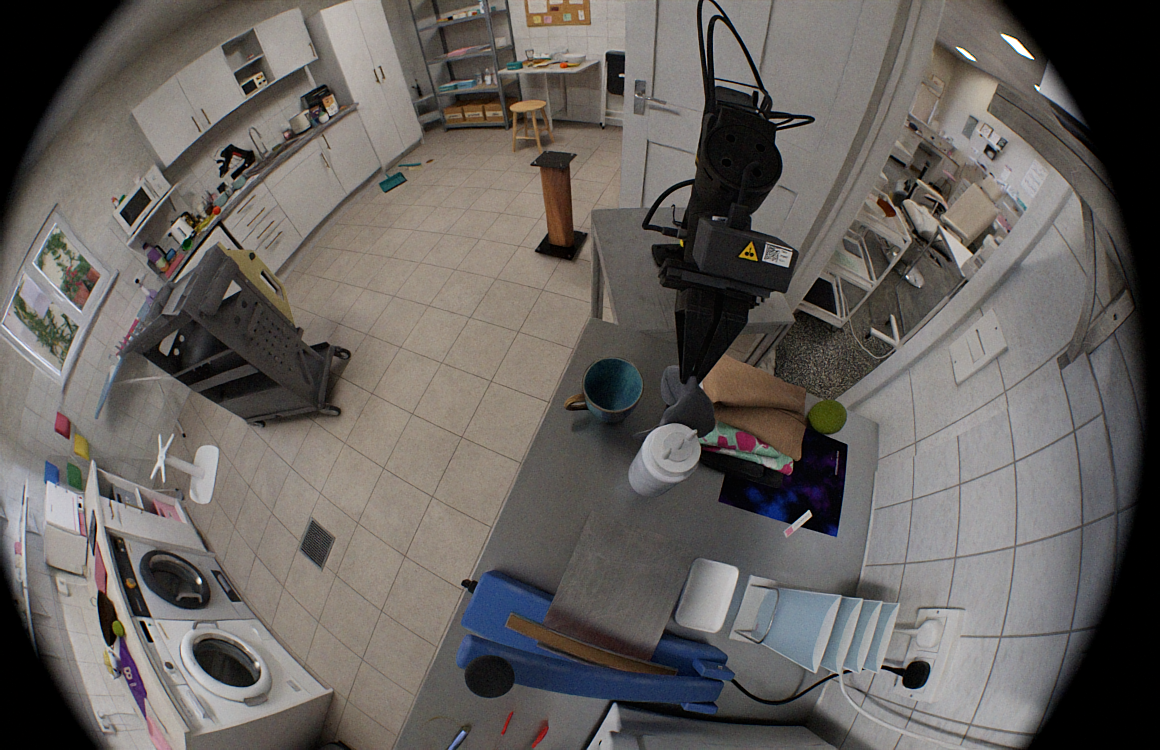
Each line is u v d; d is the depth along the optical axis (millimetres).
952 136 1938
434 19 1952
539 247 1910
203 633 604
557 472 483
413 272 1966
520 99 2817
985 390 203
